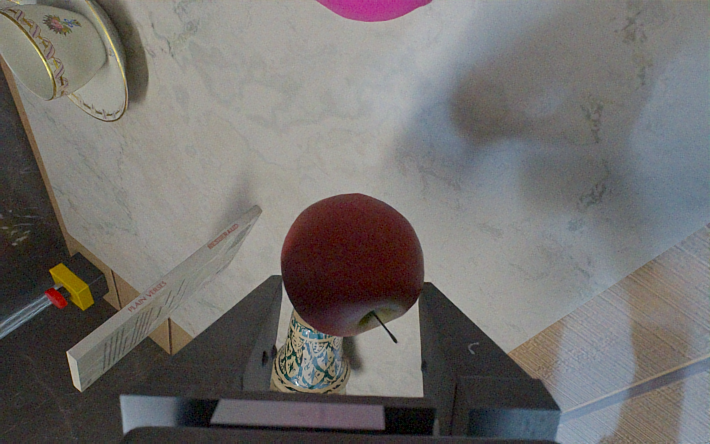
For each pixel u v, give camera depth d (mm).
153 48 338
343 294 163
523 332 301
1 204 622
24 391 735
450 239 288
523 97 210
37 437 703
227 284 514
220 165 381
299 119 299
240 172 371
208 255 345
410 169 272
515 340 310
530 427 115
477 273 292
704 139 181
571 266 250
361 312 168
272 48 276
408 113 250
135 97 391
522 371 135
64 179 604
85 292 748
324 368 392
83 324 826
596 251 236
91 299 777
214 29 293
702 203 195
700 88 172
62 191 636
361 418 102
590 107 197
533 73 202
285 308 470
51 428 716
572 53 188
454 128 240
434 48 220
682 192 197
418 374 404
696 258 211
